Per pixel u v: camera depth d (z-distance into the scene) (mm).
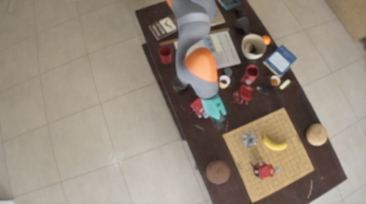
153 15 1680
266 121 1375
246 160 1297
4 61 2426
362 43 2457
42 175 1977
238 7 1701
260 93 1457
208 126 1389
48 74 2348
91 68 2362
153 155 2051
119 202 1905
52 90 2282
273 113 1392
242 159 1300
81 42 2479
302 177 1267
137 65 2364
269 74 1503
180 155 2049
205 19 929
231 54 1549
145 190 1943
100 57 2405
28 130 2131
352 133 2076
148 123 2154
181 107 1432
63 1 2715
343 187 1895
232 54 1549
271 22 2543
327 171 1272
